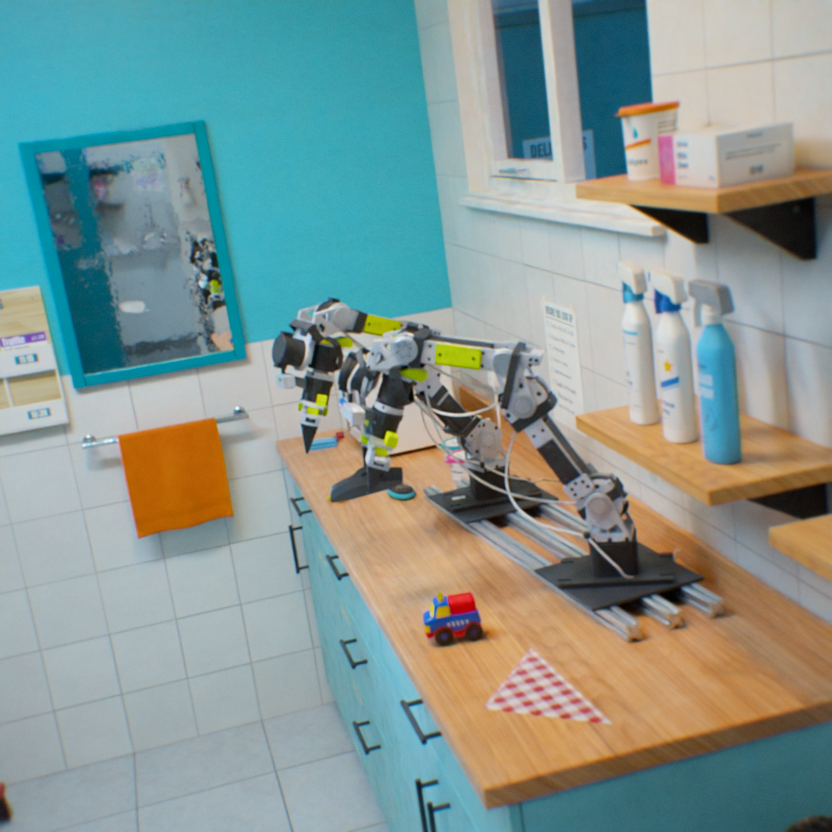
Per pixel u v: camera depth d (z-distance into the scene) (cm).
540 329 297.7
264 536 376.3
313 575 366.8
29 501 356.2
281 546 378.5
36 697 369.9
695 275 212.4
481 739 182.2
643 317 200.2
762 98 181.6
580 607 221.0
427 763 230.8
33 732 372.2
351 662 284.6
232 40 341.8
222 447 366.7
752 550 211.6
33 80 331.7
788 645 198.3
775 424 195.5
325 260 361.8
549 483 293.2
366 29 350.1
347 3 347.3
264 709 389.3
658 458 186.6
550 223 277.0
